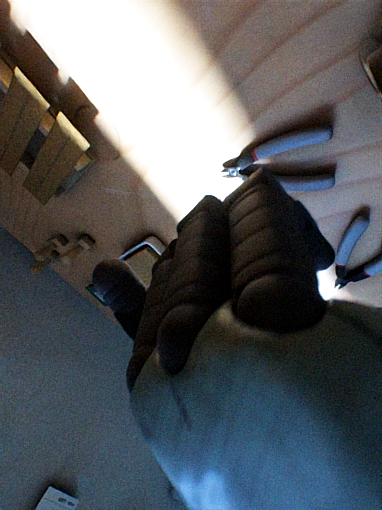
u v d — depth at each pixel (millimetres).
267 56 229
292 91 239
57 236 602
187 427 62
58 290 833
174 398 63
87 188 458
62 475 727
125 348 943
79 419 789
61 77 329
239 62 241
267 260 61
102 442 818
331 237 324
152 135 331
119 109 326
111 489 804
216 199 116
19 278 767
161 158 349
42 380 747
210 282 77
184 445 64
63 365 793
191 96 279
